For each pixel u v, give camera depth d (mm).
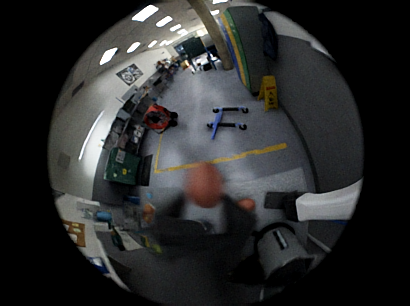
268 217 259
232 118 1603
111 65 1276
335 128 258
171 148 1991
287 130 1085
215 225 333
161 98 3925
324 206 56
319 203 71
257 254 169
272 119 1258
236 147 1375
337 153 272
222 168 1349
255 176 1107
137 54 2373
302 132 854
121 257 176
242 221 67
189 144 1798
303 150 877
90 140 1226
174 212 81
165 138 2245
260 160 1151
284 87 878
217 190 120
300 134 913
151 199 541
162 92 4372
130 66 2216
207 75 2891
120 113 2023
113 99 1879
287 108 1057
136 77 2716
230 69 2448
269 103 1230
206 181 119
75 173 686
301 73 407
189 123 2047
